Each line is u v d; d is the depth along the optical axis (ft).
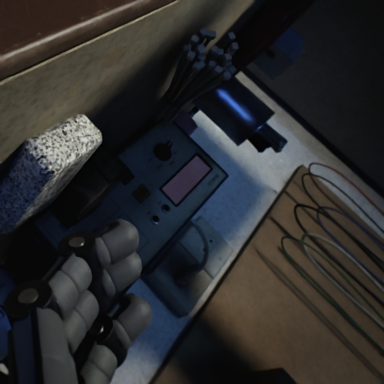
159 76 1.066
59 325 0.319
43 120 0.658
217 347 2.123
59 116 0.703
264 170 3.115
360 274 2.758
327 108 3.397
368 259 2.865
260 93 3.686
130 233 0.408
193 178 1.527
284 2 1.421
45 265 1.290
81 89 0.676
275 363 2.182
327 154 3.504
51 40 0.469
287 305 2.418
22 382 0.276
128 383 1.935
